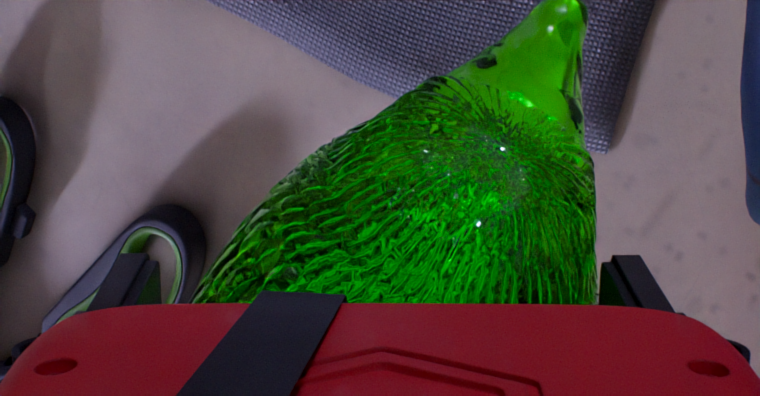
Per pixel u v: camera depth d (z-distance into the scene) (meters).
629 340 0.172
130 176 0.441
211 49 0.414
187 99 0.423
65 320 0.180
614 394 0.155
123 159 0.439
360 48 0.393
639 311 0.183
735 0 0.352
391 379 0.161
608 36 0.366
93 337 0.173
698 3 0.356
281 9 0.398
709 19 0.356
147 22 0.419
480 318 0.179
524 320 0.179
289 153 0.416
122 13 0.421
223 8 0.402
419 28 0.385
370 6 0.388
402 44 0.388
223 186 0.429
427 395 0.156
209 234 0.437
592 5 0.365
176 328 0.175
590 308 0.184
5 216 0.449
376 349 0.168
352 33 0.392
